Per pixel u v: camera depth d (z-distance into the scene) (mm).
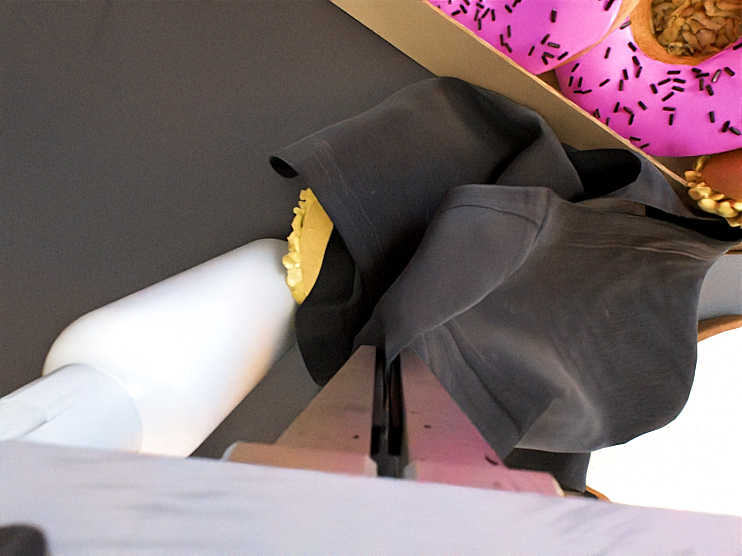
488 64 171
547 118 179
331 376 164
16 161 214
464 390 137
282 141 210
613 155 168
